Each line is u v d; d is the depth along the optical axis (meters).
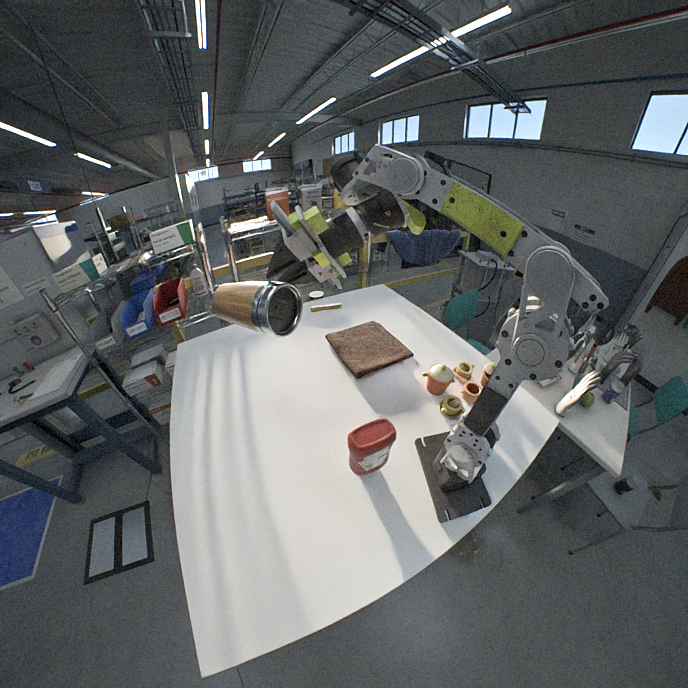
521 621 0.513
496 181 3.524
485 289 1.896
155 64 1.727
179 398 0.593
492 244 0.182
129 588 0.552
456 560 0.818
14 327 0.489
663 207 1.354
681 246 0.978
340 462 0.479
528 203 3.191
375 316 0.938
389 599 0.699
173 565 0.708
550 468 1.129
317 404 0.605
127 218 1.498
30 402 0.460
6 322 0.476
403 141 4.978
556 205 2.740
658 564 0.467
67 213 5.738
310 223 0.259
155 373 0.948
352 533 0.355
